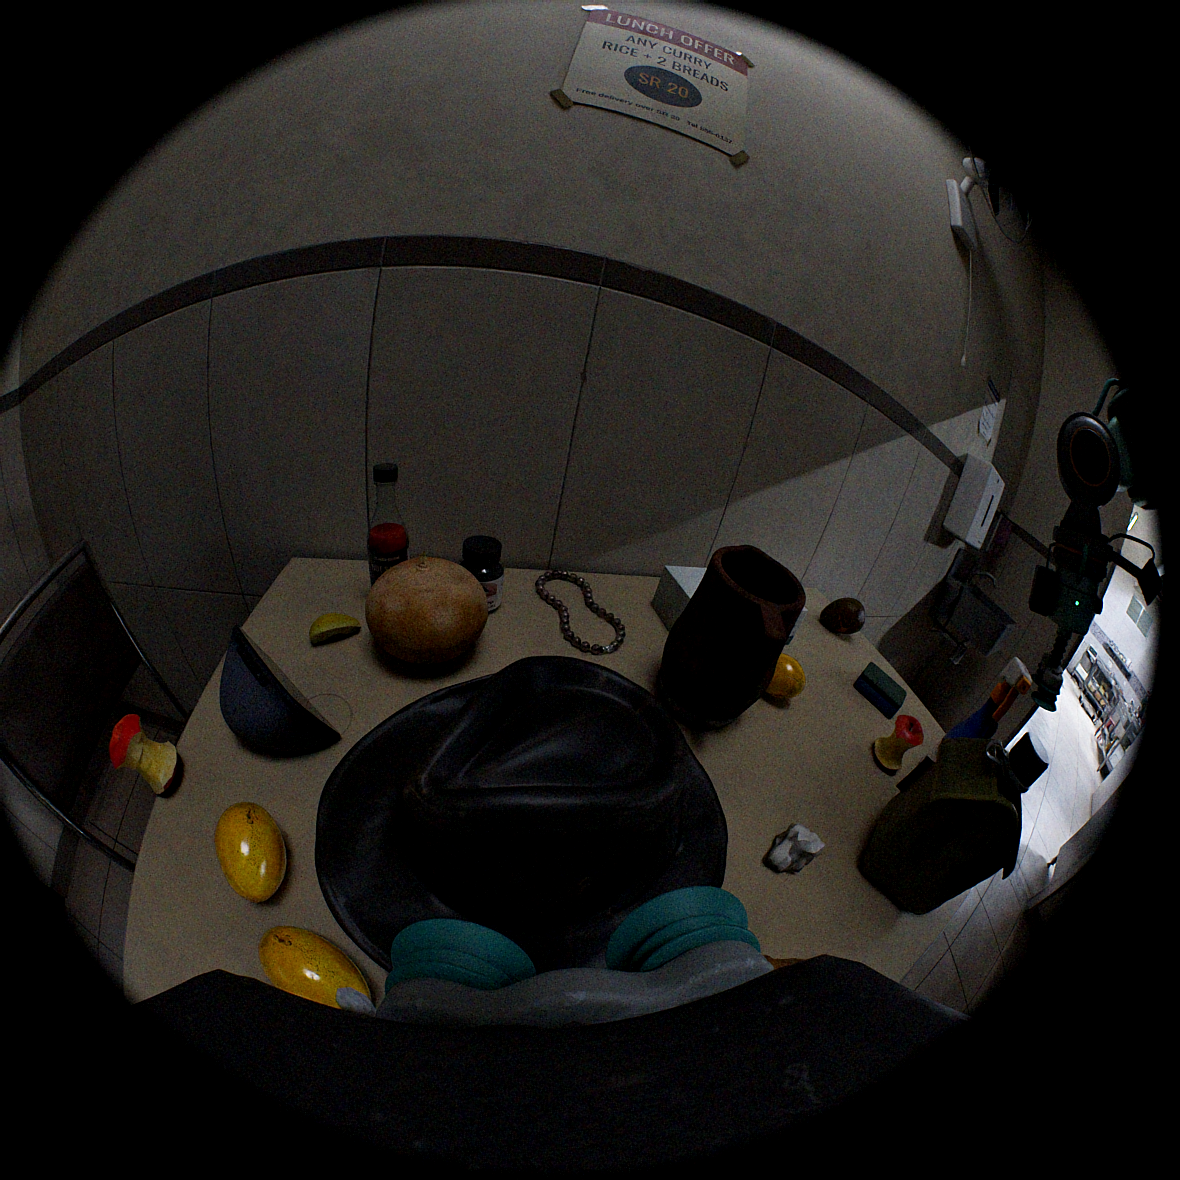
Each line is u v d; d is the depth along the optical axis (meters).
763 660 0.275
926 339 0.438
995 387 0.496
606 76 0.159
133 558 0.443
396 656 0.362
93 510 0.348
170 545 0.461
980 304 0.339
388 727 0.316
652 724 0.253
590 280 0.394
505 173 0.280
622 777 0.201
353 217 0.276
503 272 0.373
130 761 0.137
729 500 0.619
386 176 0.247
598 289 0.402
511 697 0.231
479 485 0.540
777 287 0.405
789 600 0.341
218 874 0.142
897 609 0.949
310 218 0.254
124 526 0.401
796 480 0.614
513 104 0.196
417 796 0.159
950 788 0.155
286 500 0.487
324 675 0.353
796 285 0.400
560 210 0.326
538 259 0.368
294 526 0.514
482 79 0.151
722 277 0.398
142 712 0.685
